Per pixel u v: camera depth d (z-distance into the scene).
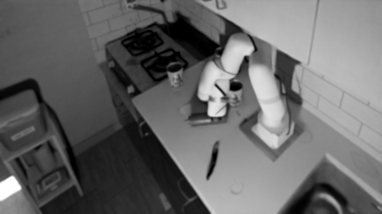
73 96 1.782
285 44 0.776
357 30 0.590
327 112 1.191
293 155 1.075
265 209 0.907
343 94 1.091
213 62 0.978
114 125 2.094
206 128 1.182
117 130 2.129
